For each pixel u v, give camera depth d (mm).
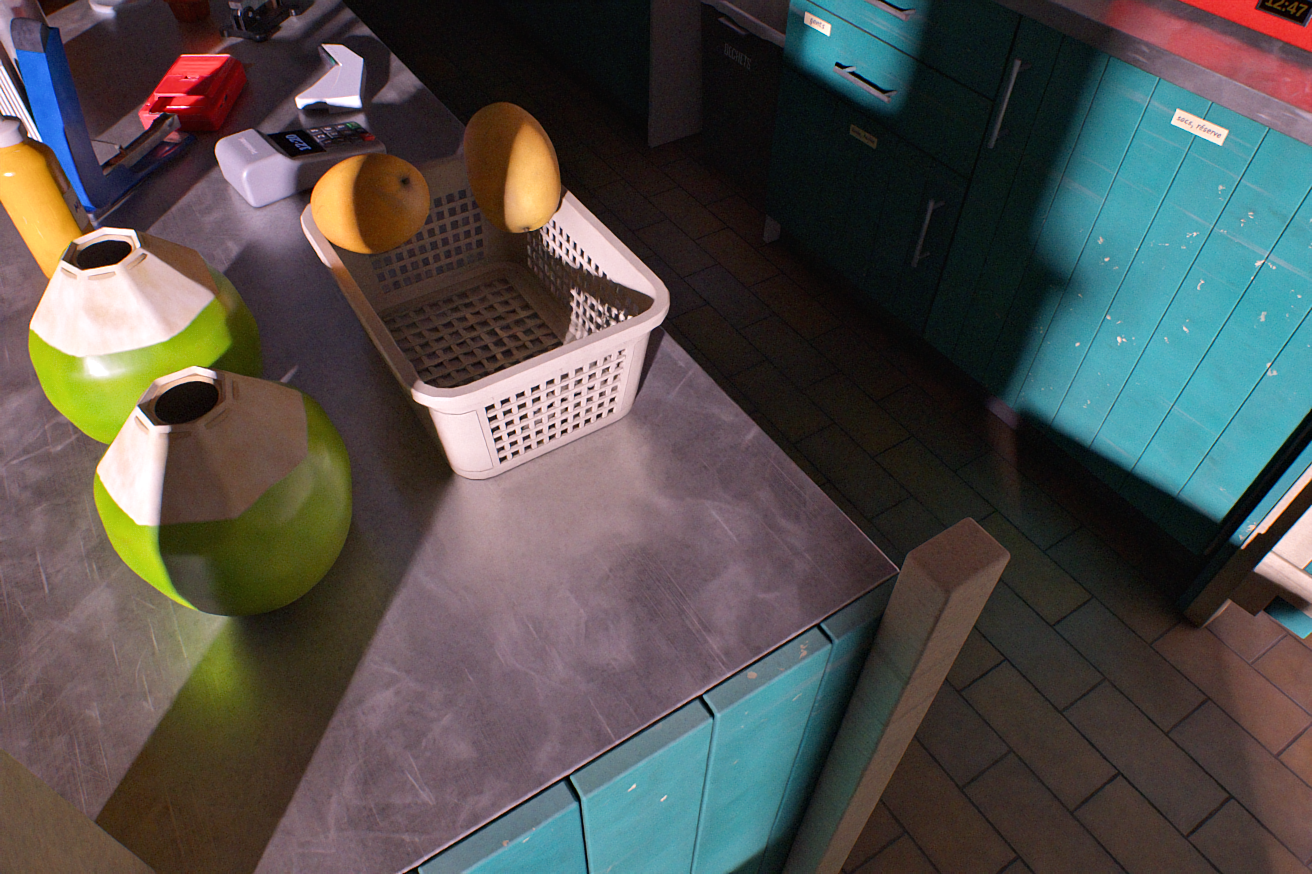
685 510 713
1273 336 1392
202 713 590
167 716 589
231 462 551
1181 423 1589
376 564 673
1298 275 1326
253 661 617
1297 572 1431
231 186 1024
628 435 767
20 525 693
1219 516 1596
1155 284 1528
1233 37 1378
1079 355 1721
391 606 649
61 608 643
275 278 909
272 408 584
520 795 557
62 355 651
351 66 1189
